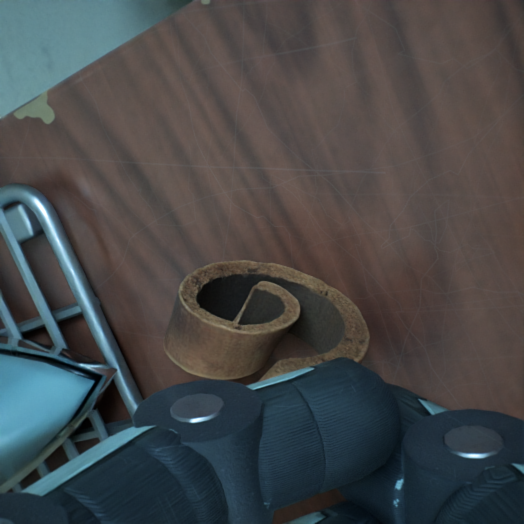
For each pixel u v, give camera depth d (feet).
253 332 0.724
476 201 0.712
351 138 0.752
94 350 1.014
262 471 0.462
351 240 0.785
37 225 0.961
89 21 2.723
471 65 0.677
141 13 2.921
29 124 0.947
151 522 0.404
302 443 0.468
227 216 0.849
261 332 0.725
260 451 0.461
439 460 0.485
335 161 0.767
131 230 0.921
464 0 0.664
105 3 2.799
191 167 0.852
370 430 0.484
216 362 0.738
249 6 0.761
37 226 0.961
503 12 0.652
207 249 0.876
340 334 0.775
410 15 0.689
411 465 0.489
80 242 0.967
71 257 0.936
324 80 0.747
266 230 0.830
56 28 2.609
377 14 0.703
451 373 0.777
